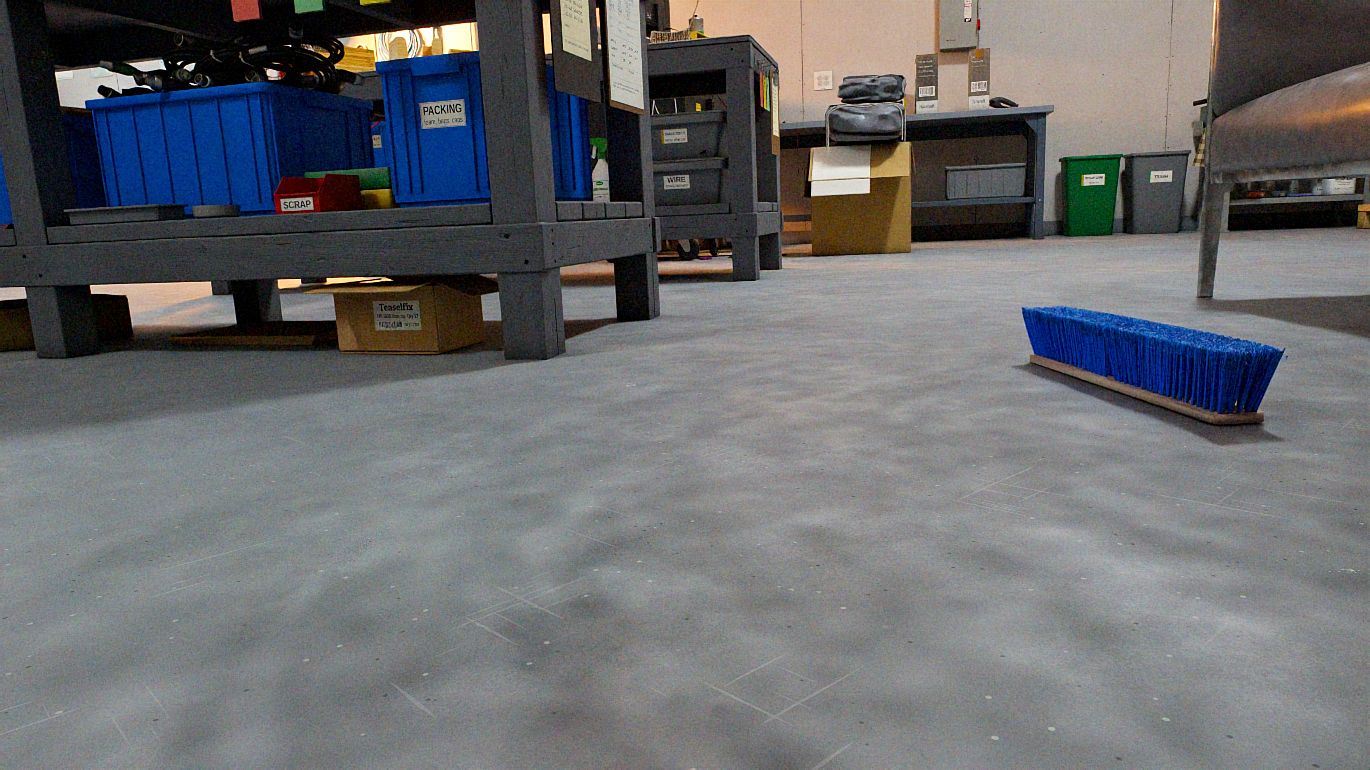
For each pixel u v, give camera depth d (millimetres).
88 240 1924
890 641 530
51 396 1515
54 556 737
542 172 1645
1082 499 764
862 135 4629
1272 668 480
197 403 1390
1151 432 969
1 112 1924
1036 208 5764
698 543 702
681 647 534
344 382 1522
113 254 1906
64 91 8165
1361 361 1306
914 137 6361
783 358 1565
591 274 4210
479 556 696
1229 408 978
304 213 1762
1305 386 1159
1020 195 5886
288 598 632
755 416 1130
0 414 1373
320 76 2010
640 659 522
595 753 432
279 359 1837
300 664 534
